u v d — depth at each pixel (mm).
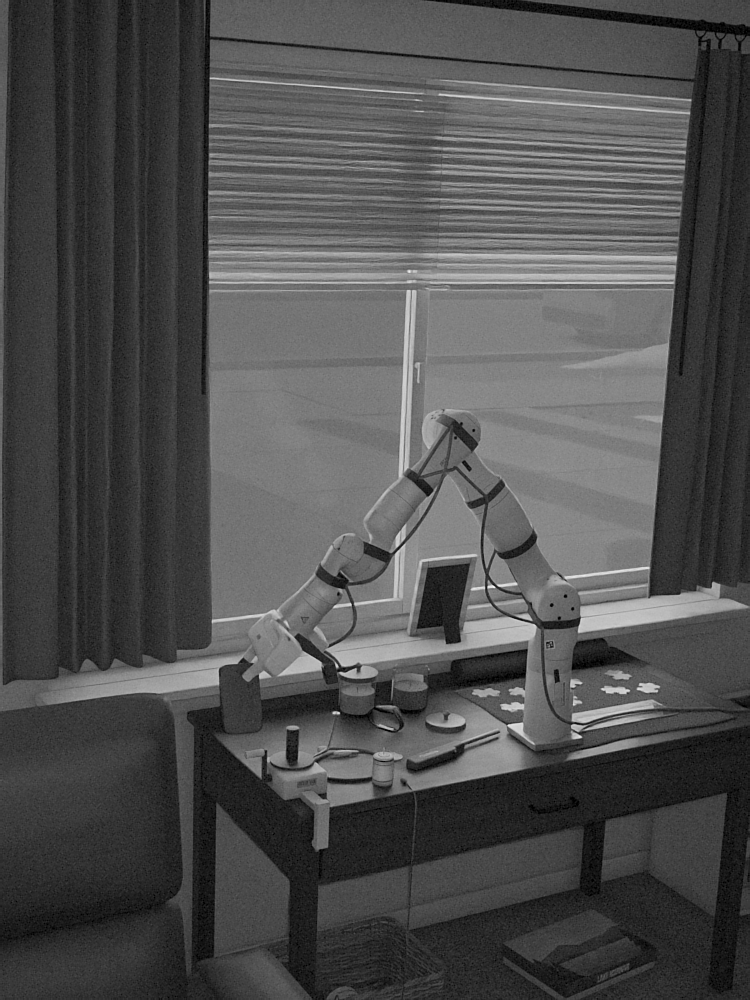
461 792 2752
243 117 2874
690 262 3324
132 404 2743
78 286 2677
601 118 3293
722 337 3465
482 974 3287
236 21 2788
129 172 2656
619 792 2954
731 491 3566
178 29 2617
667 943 3455
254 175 2921
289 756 2665
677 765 3019
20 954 1913
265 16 2814
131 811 1926
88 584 2844
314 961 2673
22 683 2865
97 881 1912
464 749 2889
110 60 2575
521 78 3144
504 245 3245
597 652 3429
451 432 2681
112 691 2906
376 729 2977
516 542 2815
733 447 3544
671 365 3406
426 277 3166
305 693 3169
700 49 3247
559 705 2901
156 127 2686
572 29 3162
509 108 3187
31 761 1867
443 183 3135
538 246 3287
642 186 3394
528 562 2877
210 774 2996
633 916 3577
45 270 2603
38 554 2712
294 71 2961
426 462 2684
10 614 2716
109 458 2737
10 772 1852
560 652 2874
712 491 3540
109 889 1924
